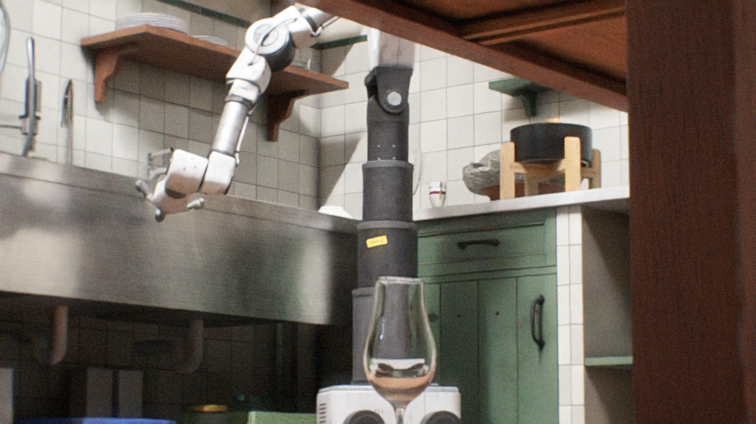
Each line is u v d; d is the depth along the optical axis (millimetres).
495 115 4982
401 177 3847
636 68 785
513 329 4136
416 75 5185
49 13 4535
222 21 5085
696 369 747
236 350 4996
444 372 4247
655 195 771
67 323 4044
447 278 4280
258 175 5149
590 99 2161
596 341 4058
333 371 5239
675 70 773
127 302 3810
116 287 3787
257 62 3686
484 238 4233
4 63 4228
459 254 4275
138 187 3773
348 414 3677
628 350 4178
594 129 4764
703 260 751
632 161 780
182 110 4910
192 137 4933
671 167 767
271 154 5207
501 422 4123
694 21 770
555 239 4093
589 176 4311
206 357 4891
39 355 4050
